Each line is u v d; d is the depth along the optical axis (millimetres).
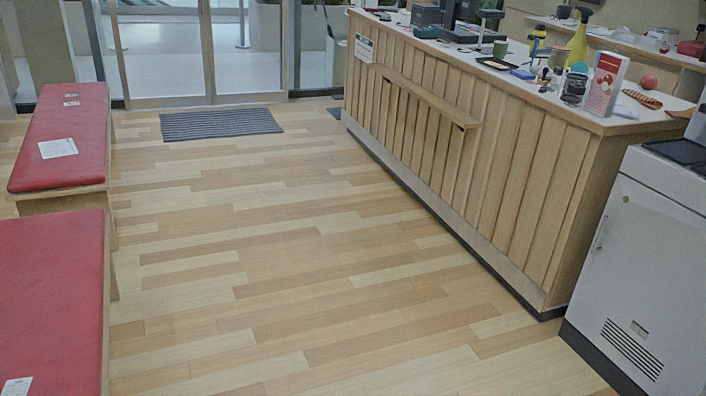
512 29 4995
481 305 2289
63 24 3775
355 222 2836
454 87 2508
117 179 3063
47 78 3905
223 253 2486
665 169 1597
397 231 2787
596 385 1928
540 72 2149
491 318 2217
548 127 1959
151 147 3501
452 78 2513
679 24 3485
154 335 1980
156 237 2562
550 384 1915
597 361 1969
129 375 1804
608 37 3591
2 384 1231
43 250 1707
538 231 2093
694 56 3178
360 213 2928
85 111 2836
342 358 1950
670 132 1882
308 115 4304
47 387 1233
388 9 3542
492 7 5425
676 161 1596
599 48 3609
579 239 1987
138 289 2208
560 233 1978
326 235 2697
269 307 2171
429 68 2698
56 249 1717
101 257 1710
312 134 3935
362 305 2228
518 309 2284
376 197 3113
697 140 1766
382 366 1930
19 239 1749
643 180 1674
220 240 2582
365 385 1845
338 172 3379
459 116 2379
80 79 4687
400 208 3015
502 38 2837
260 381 1825
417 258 2575
